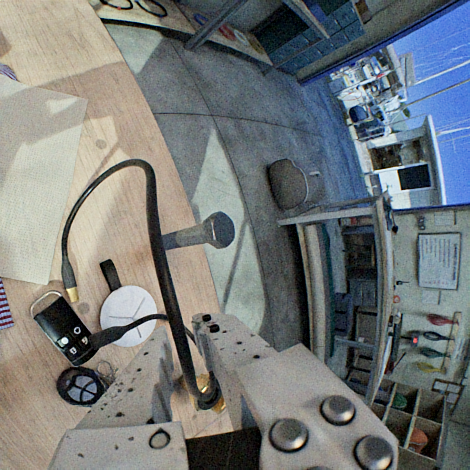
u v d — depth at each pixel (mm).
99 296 218
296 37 1078
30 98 169
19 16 141
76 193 200
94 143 200
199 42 1141
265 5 928
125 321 216
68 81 181
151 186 106
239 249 1509
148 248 232
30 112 172
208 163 1354
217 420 301
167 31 1145
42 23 154
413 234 1602
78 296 203
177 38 1185
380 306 1071
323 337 1733
